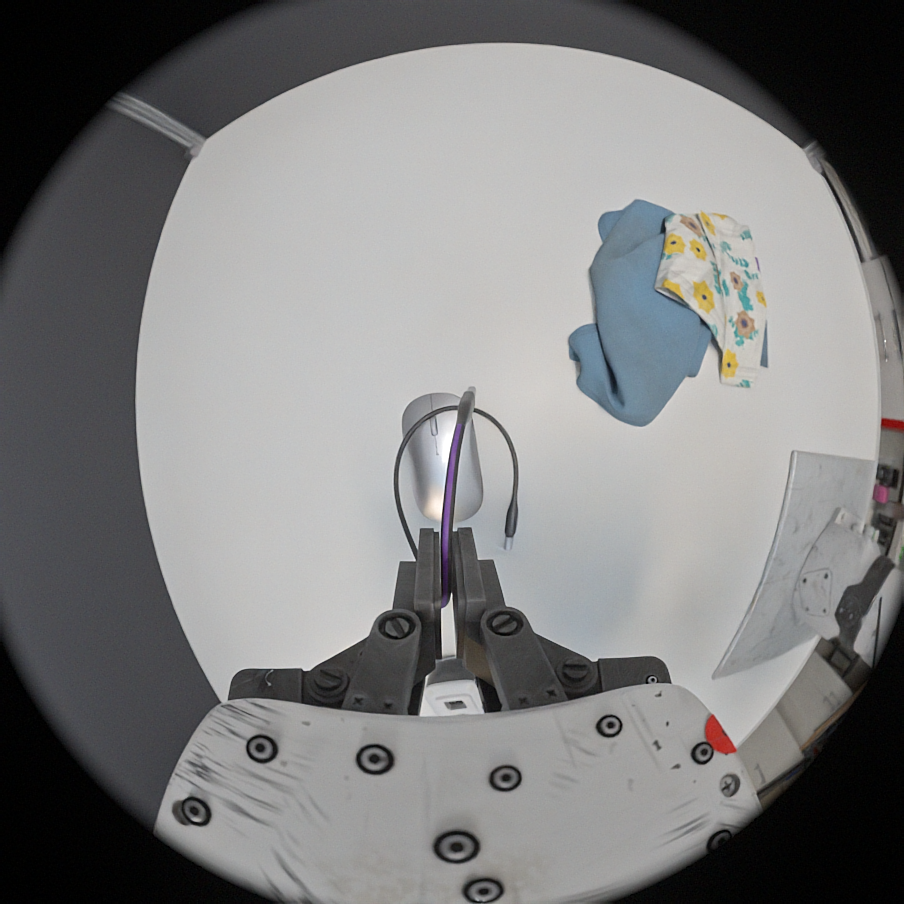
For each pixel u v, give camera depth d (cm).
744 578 21.4
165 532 37.7
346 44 15.0
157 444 35.1
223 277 28.8
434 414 23.7
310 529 30.1
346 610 30.8
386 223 24.3
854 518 13.9
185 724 32.3
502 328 23.9
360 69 20.6
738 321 17.7
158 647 34.5
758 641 20.4
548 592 26.1
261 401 29.3
